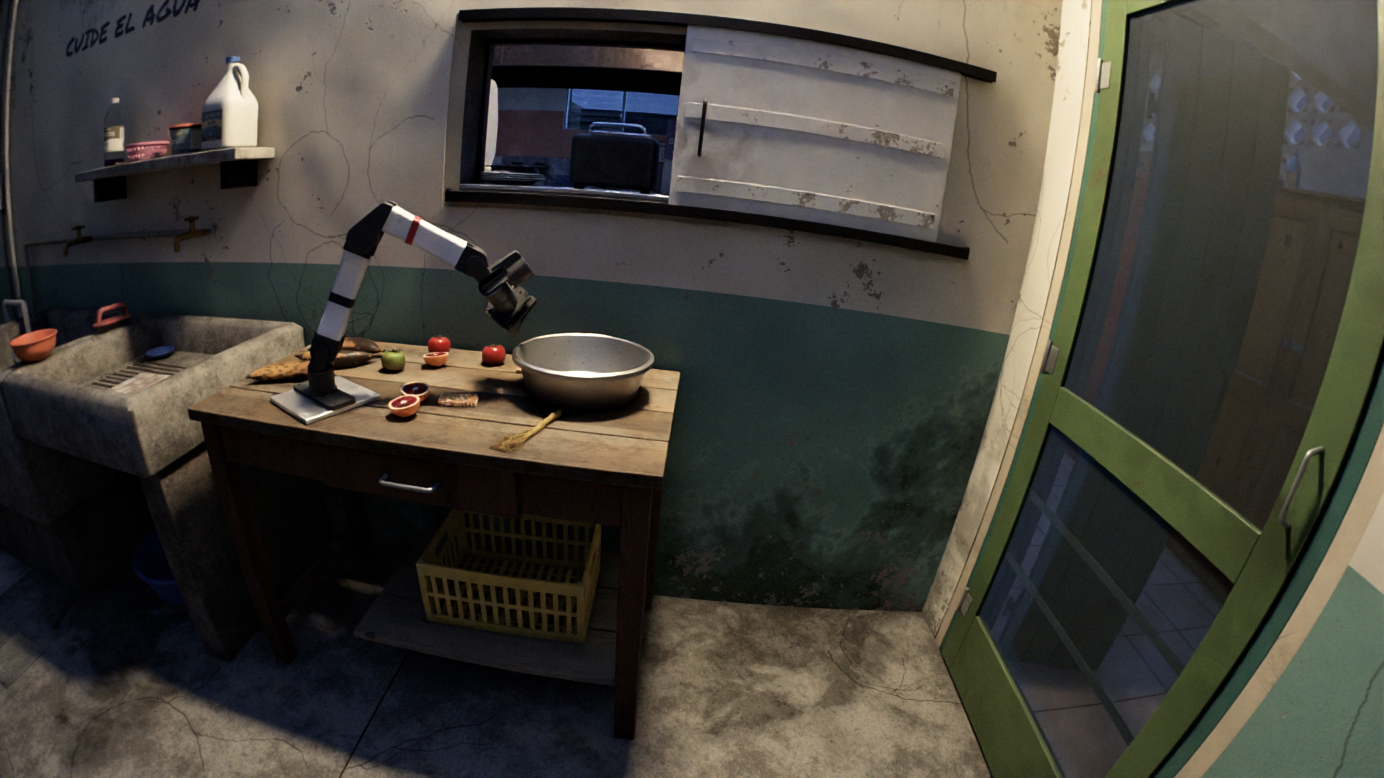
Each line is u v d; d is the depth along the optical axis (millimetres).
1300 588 546
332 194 1438
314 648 1410
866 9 1258
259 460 1083
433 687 1396
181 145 1228
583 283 1543
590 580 1475
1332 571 493
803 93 1334
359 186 1433
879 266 1513
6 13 980
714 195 1437
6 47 1059
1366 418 466
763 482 1758
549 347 1450
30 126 1229
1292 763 460
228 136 1211
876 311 1559
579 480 1049
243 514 1156
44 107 1211
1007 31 1253
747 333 1589
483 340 1604
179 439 1073
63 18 1080
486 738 1279
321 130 1366
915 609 1949
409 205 1458
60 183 1343
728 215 1448
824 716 1484
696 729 1411
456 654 1301
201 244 1476
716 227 1484
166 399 1020
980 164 1398
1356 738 369
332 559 1559
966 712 1502
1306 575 540
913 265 1509
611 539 1844
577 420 1226
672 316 1574
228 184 1284
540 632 1399
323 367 1094
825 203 1436
